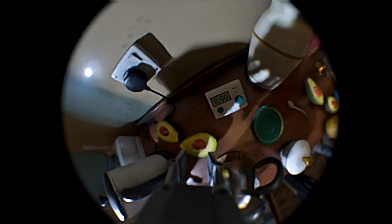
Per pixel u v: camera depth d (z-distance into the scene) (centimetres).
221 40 17.6
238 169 12.6
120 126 27.8
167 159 22.9
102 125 19.3
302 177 16.3
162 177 11.3
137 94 20.9
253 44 11.7
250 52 14.8
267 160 11.9
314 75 12.1
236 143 20.7
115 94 15.4
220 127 23.2
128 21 5.5
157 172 16.1
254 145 18.8
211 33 14.8
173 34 12.0
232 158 19.3
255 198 5.6
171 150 26.5
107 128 22.6
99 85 10.1
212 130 23.7
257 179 9.5
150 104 28.5
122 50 8.9
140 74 13.0
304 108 13.8
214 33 15.0
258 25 7.7
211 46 18.7
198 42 16.3
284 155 11.9
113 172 8.5
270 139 16.5
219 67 24.5
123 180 8.3
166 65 18.5
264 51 10.0
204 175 21.1
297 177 19.0
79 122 9.8
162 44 13.0
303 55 5.1
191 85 26.9
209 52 20.5
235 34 16.5
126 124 29.5
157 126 25.9
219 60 25.1
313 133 10.6
